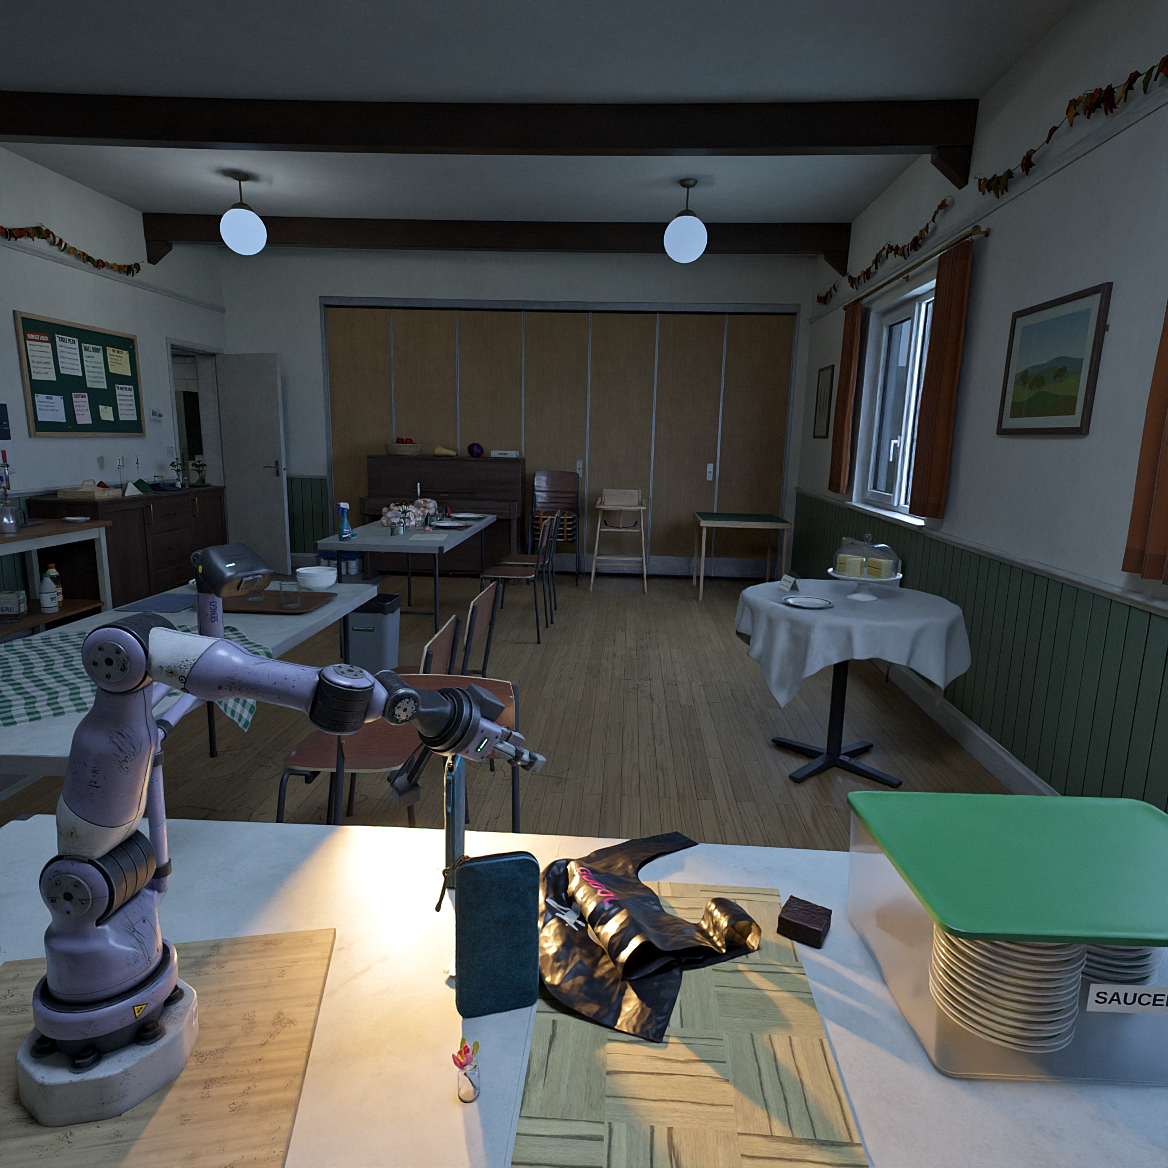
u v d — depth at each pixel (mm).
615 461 7645
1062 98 3112
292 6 3165
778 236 6059
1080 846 974
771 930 1074
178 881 1163
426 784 3156
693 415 7519
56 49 3634
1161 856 958
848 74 3613
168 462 6724
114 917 774
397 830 1316
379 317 7519
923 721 4008
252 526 7595
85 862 743
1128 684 2540
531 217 6045
